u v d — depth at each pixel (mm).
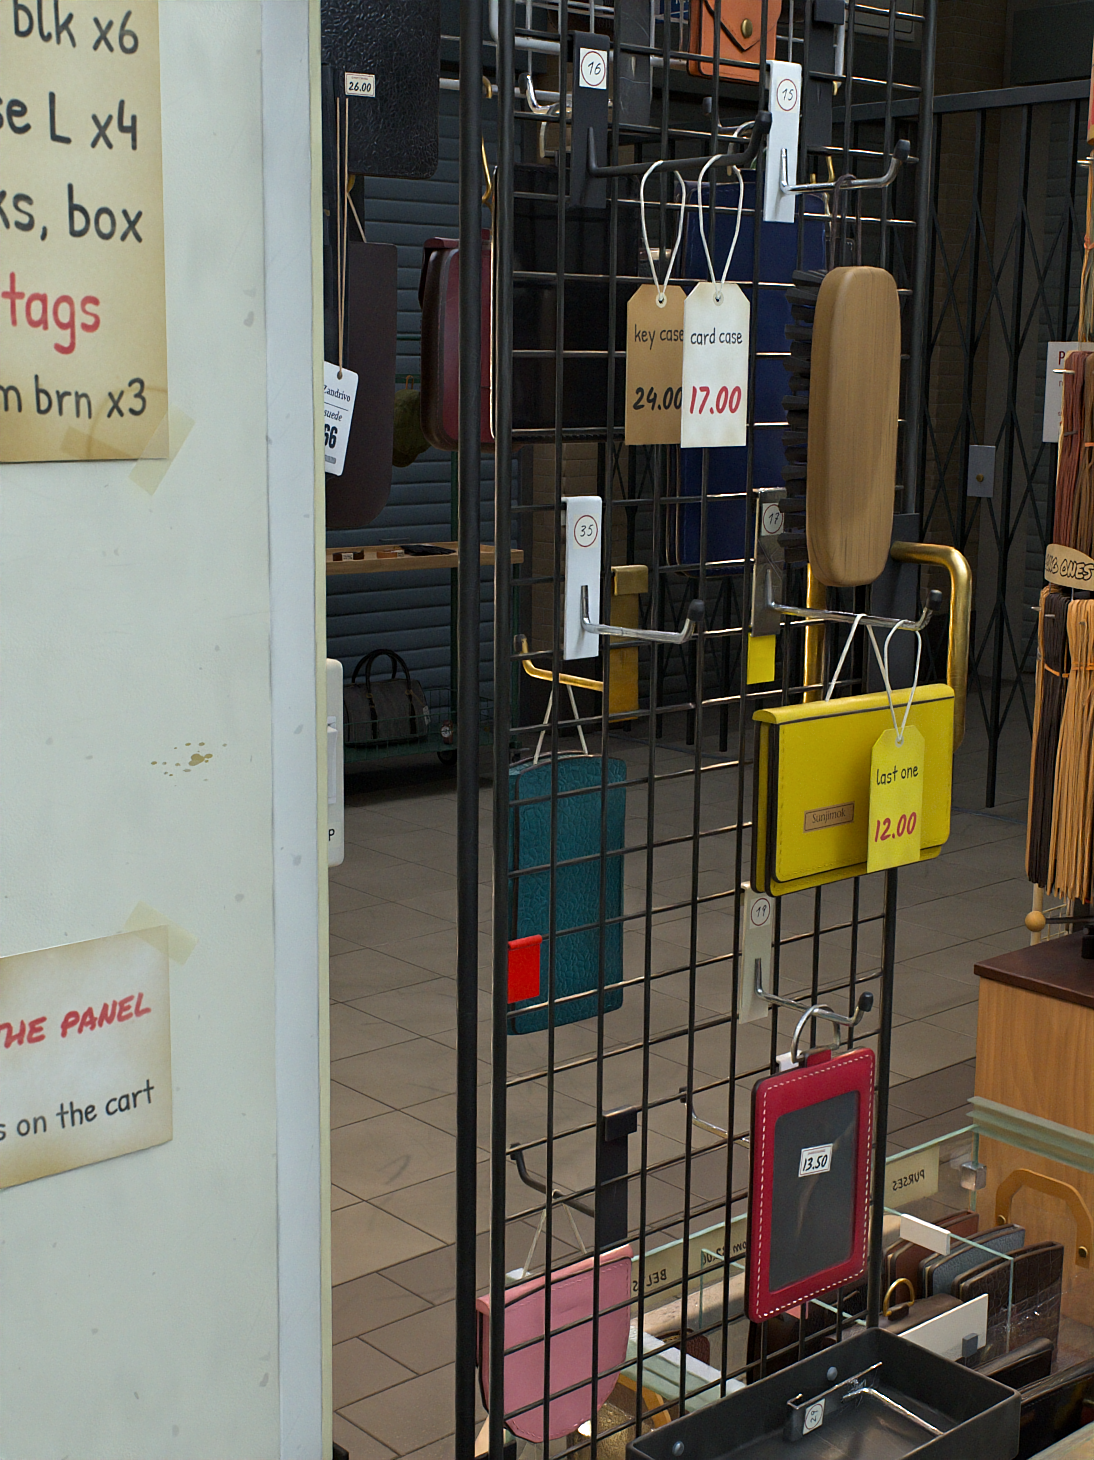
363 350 1272
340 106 1117
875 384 793
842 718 796
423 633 7538
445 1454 2732
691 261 836
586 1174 3664
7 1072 724
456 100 7289
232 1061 790
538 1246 3366
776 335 870
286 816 790
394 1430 2791
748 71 1328
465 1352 788
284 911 796
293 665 782
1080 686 2978
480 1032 4418
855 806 809
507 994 781
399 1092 4056
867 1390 931
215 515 749
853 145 6652
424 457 7423
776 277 866
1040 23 8613
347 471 1278
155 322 720
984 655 9433
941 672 9330
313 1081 818
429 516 7477
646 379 726
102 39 691
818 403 784
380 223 7150
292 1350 831
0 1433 745
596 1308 834
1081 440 2976
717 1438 888
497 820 761
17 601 702
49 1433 759
